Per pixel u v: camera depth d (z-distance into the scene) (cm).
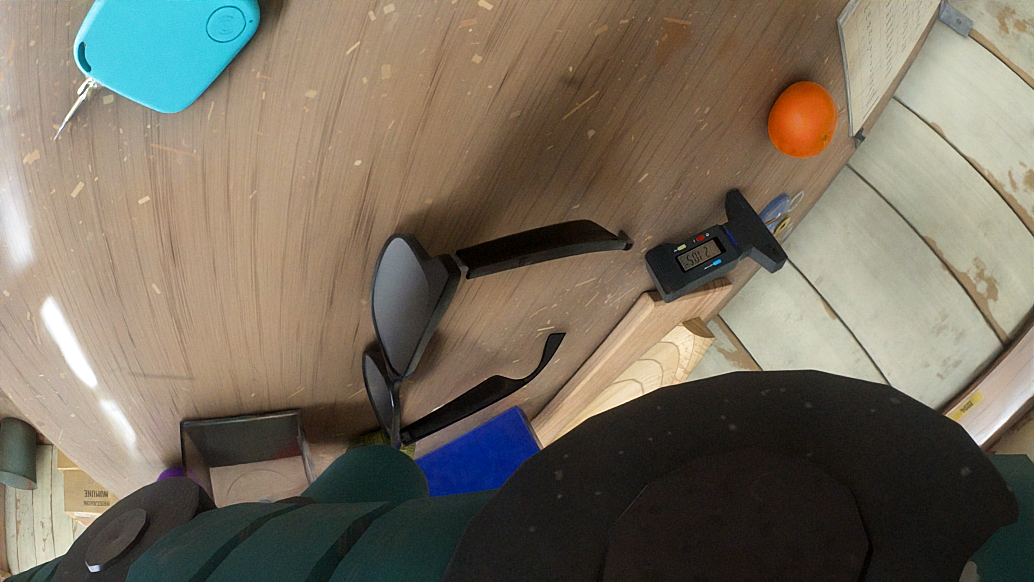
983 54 17.9
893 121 30.4
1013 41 13.5
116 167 6.9
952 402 24.4
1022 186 17.1
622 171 17.9
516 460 34.4
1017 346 17.5
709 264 23.4
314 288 14.3
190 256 10.3
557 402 40.0
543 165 15.4
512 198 16.0
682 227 25.5
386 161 11.9
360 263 14.6
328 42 8.3
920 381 28.8
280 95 8.6
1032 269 16.7
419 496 9.1
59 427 10.4
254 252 11.7
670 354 38.2
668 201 22.0
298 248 12.6
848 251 37.1
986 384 20.5
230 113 8.1
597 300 27.4
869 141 33.4
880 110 30.3
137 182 7.6
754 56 15.6
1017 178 17.6
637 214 21.4
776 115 18.7
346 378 20.1
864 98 24.5
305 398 19.6
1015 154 17.3
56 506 76.5
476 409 23.8
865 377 34.8
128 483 16.8
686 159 19.6
